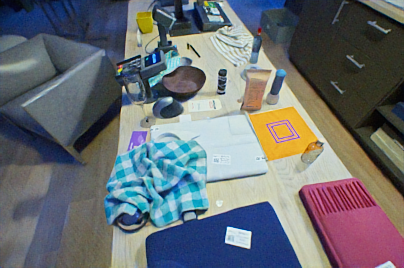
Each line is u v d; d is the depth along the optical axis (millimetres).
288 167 599
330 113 1999
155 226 510
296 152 627
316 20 1941
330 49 1833
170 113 718
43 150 1836
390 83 1387
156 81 826
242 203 539
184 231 460
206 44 1040
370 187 1529
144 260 466
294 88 2241
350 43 1632
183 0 1336
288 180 574
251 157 600
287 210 523
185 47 1029
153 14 825
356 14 1544
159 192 527
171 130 672
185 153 590
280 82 683
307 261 454
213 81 854
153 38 1097
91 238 1374
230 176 570
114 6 3834
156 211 517
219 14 1177
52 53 1613
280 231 456
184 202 509
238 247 437
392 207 1438
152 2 1379
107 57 1528
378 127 1724
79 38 3106
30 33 3240
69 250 1335
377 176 1581
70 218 1460
